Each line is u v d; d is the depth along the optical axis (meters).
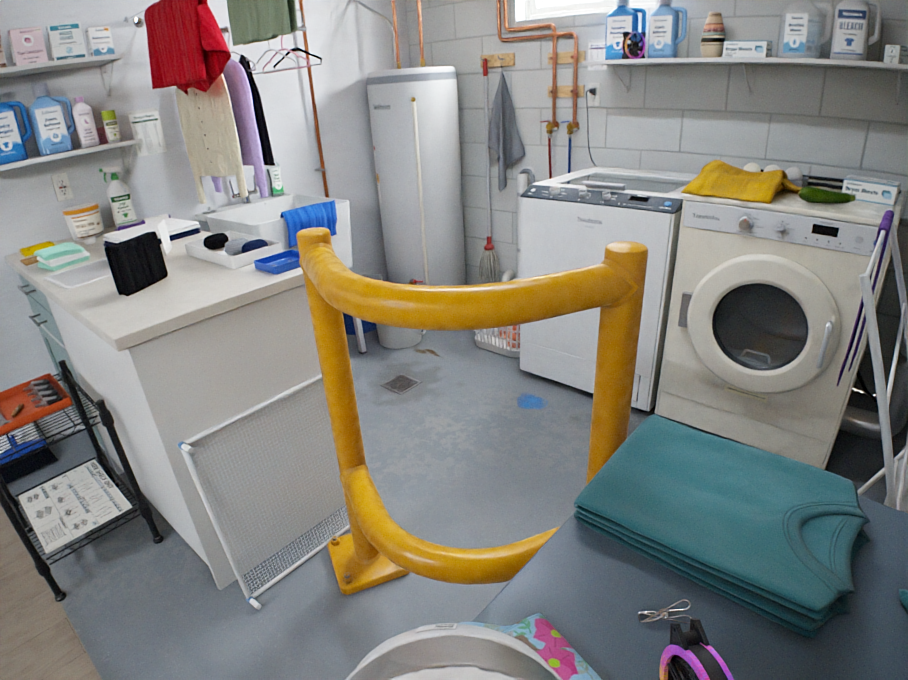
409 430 2.401
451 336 3.254
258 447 1.638
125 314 1.354
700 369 2.116
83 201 2.312
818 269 1.693
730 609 0.620
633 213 2.054
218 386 1.482
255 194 2.945
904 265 2.127
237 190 2.860
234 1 1.601
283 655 1.460
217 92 2.177
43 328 2.199
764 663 0.553
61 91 2.110
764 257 1.769
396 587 1.655
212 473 1.512
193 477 1.464
